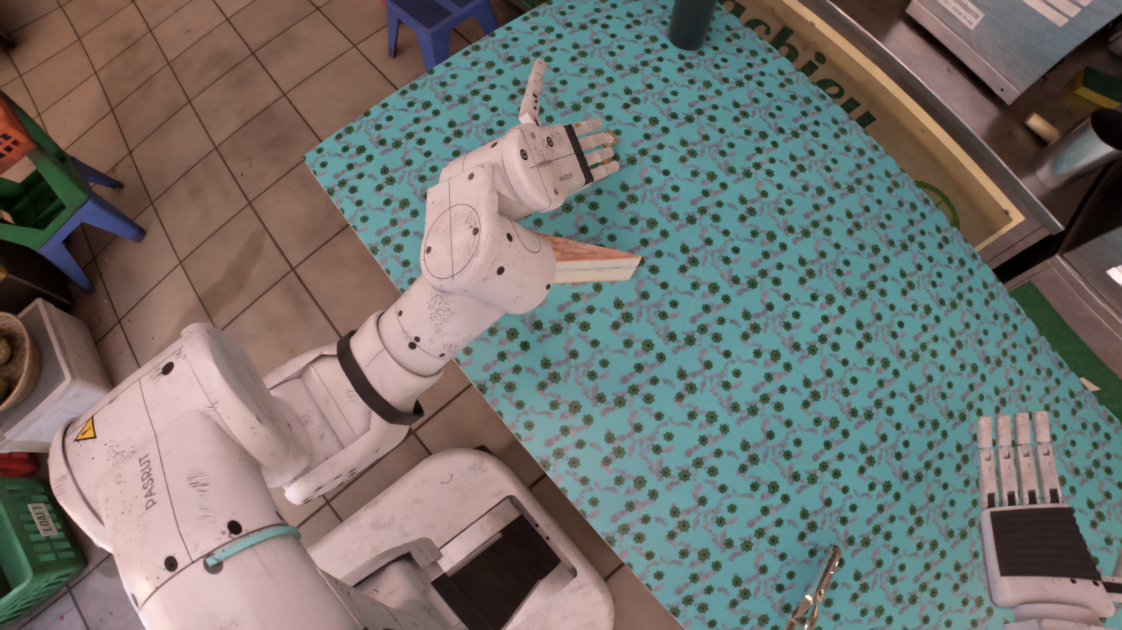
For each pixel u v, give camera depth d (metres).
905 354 0.787
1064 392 0.765
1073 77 0.882
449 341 0.531
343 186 0.863
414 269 0.821
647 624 1.355
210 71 1.906
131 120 1.845
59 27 2.035
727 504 0.723
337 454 0.547
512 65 0.937
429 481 1.108
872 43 0.891
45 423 1.323
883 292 0.817
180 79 1.900
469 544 1.009
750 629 0.668
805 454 0.742
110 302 1.610
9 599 1.142
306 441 0.540
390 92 1.850
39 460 1.435
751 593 0.684
